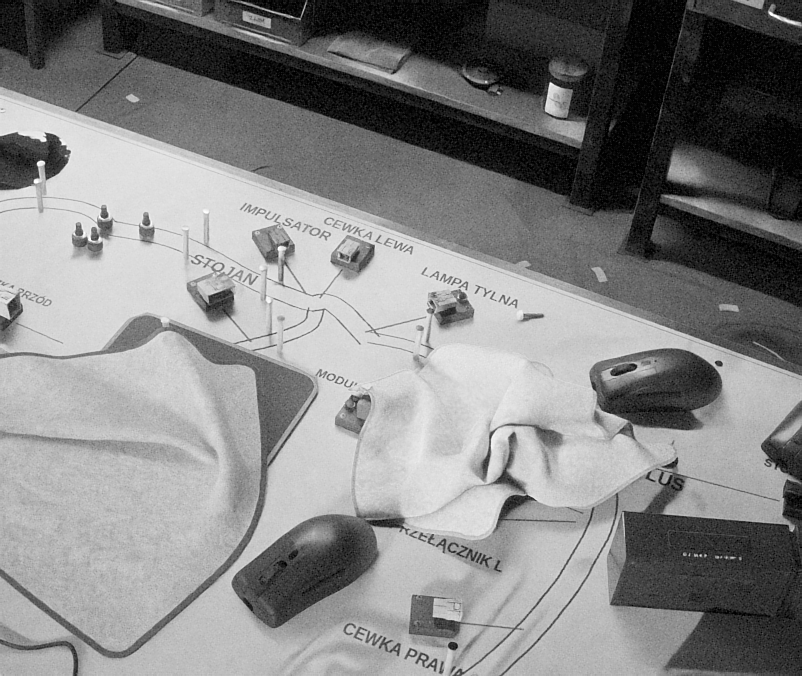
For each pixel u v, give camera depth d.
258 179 1.512
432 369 1.325
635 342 1.380
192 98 2.967
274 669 1.081
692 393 1.300
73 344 1.311
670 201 2.609
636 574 1.118
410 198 2.786
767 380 1.359
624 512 1.135
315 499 1.205
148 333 1.326
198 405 1.230
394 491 1.205
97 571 1.128
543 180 2.867
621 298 2.629
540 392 1.231
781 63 2.954
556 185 2.859
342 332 1.354
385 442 1.250
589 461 1.215
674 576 1.119
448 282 1.419
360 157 2.868
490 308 1.397
